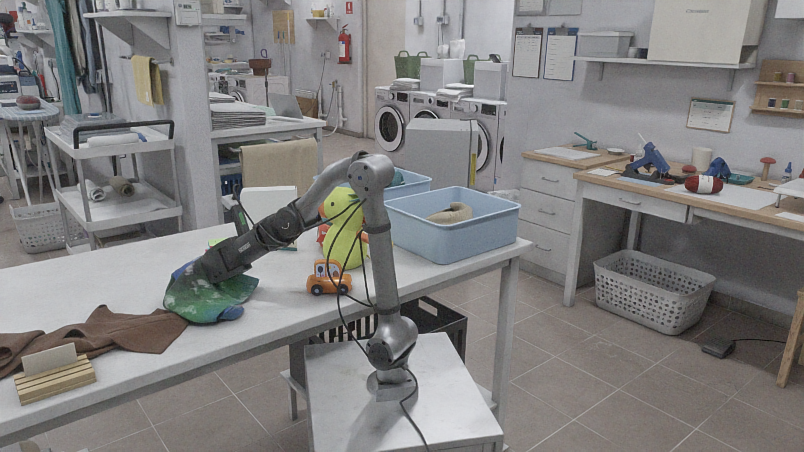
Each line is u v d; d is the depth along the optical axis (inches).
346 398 45.30
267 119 138.62
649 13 123.90
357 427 42.00
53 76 203.33
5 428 37.62
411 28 263.89
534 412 88.70
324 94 332.50
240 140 125.39
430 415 43.42
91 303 53.53
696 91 119.48
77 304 53.30
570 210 126.83
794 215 88.91
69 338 43.61
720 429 85.40
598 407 90.08
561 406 90.21
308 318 51.37
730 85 113.93
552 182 129.14
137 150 110.63
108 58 147.96
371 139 310.93
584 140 142.44
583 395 93.03
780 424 86.67
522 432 84.22
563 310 121.51
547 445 81.62
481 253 66.86
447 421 42.77
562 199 127.92
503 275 72.34
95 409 42.64
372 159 41.47
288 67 358.88
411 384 45.36
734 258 120.06
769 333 113.19
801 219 86.95
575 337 110.77
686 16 110.54
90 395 40.62
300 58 345.53
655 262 124.98
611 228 135.08
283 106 136.98
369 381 46.72
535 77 149.84
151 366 43.67
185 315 49.25
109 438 81.90
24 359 40.34
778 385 95.96
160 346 46.15
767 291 116.31
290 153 128.58
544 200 131.87
